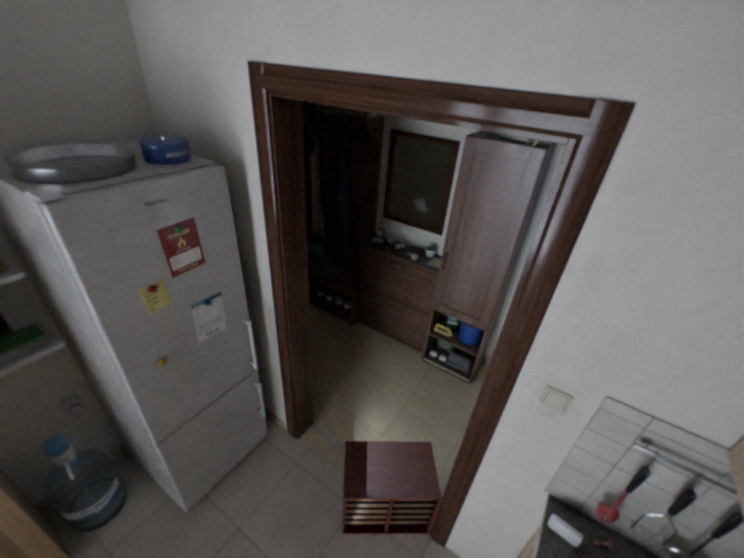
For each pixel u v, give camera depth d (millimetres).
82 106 1479
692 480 1003
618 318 935
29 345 1486
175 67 1480
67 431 1900
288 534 1931
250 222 1653
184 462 1789
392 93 998
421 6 877
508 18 792
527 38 788
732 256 754
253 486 2129
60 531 1870
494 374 1225
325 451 2347
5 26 1229
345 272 3380
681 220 775
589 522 1255
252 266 1805
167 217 1272
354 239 3327
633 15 683
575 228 891
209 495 2069
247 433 2168
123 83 1571
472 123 928
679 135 719
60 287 1275
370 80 1023
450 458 2366
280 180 1442
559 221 900
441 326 2897
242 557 1830
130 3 1464
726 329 815
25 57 1295
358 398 2727
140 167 1293
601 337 981
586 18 721
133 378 1382
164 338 1437
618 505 1179
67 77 1409
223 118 1451
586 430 1124
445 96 926
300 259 1735
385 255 2912
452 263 2498
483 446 1417
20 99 1321
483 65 858
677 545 1120
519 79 829
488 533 1664
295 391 2146
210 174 1355
